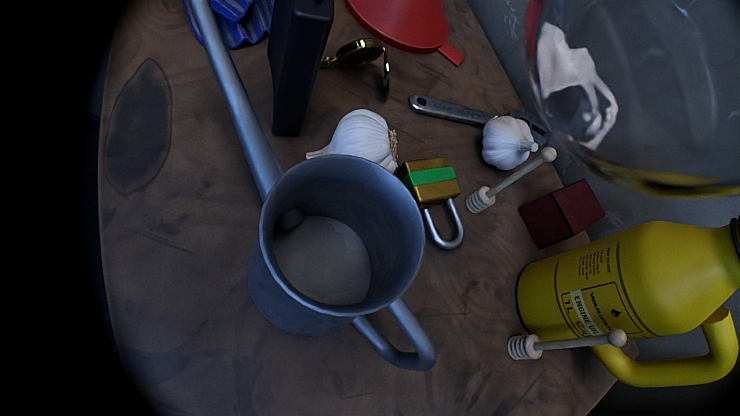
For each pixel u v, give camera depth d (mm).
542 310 274
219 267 196
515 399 260
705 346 328
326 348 208
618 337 198
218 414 161
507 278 312
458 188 300
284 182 143
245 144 179
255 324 193
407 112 339
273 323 193
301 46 179
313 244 230
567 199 330
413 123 337
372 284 228
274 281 145
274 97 254
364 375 213
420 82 371
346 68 323
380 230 210
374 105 320
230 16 254
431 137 342
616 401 430
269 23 295
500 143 336
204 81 241
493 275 305
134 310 160
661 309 194
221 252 200
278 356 192
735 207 294
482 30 501
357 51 304
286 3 202
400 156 309
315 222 237
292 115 234
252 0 268
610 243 240
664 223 221
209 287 188
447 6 479
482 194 307
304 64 193
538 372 283
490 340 273
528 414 260
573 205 331
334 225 244
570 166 449
